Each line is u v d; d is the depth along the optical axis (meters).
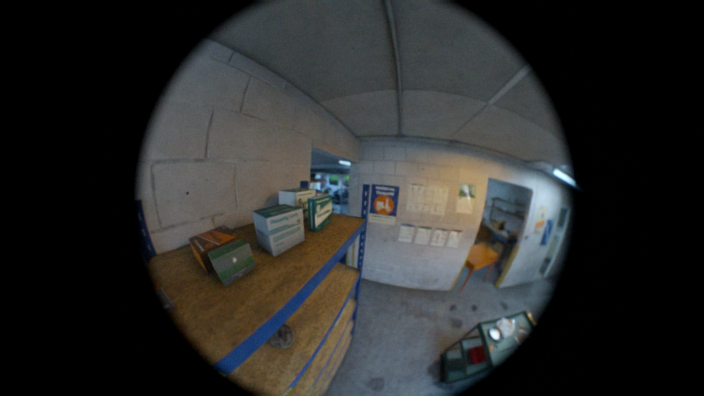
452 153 1.304
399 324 1.114
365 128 1.221
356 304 0.747
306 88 0.534
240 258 0.171
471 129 0.705
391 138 1.470
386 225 1.806
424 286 1.705
